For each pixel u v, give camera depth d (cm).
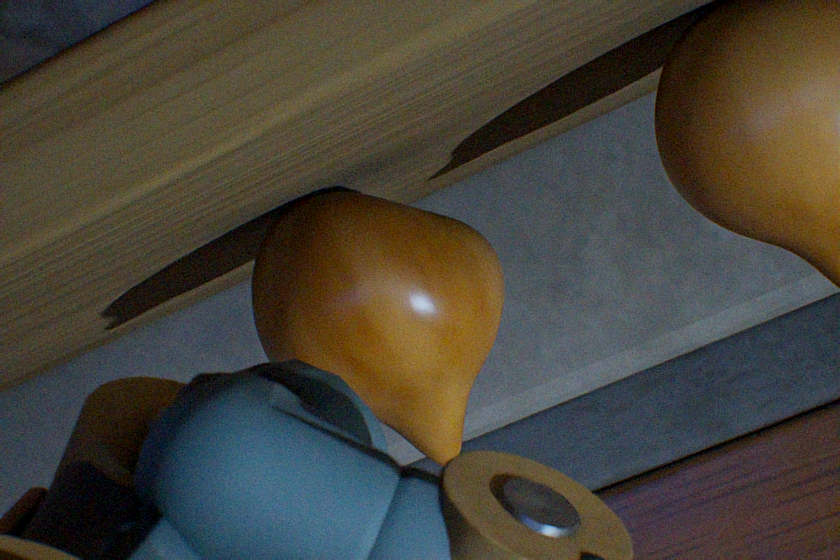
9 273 30.4
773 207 31.5
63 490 14.5
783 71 30.8
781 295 42.9
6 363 42.5
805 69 30.8
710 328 43.6
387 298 33.8
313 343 34.4
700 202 32.4
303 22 26.9
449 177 41.7
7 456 50.8
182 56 27.6
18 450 50.6
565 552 14.1
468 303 34.4
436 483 14.3
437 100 30.7
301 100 27.1
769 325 59.2
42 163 28.7
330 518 14.0
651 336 44.0
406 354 34.2
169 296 42.5
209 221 33.7
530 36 28.3
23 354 42.1
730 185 31.6
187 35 27.6
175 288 41.5
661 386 60.7
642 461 61.2
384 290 33.8
